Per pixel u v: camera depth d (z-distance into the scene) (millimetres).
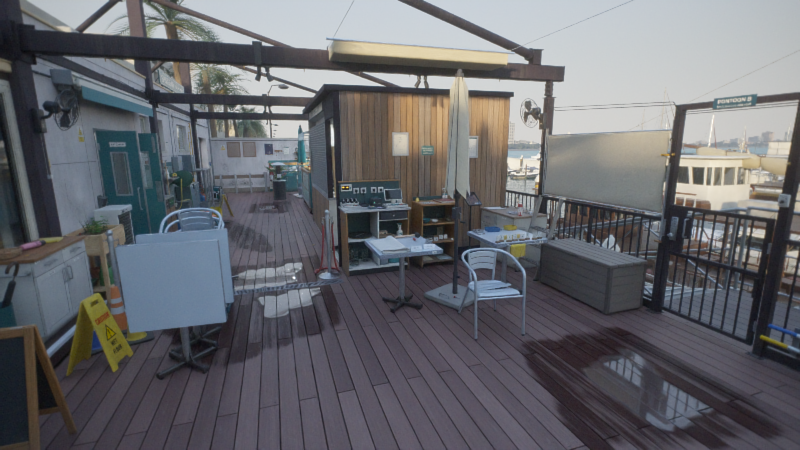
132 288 2921
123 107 5833
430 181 6121
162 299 2994
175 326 3064
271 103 8619
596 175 4894
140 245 2872
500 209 6230
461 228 6448
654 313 4179
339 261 5891
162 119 8890
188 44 4142
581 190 5144
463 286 4865
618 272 4084
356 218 5825
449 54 4612
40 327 3267
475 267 4050
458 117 4186
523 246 4335
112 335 3256
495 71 5310
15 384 2090
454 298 4481
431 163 6069
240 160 15830
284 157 16343
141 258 2891
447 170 4358
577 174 5198
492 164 6411
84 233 4719
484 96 6143
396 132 5790
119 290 4193
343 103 5485
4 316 2936
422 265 5776
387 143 5807
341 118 5514
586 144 5020
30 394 2101
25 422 2096
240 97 8404
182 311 3053
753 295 3307
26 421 2097
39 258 3234
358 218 5835
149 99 7536
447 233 6155
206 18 7943
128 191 6551
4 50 3631
